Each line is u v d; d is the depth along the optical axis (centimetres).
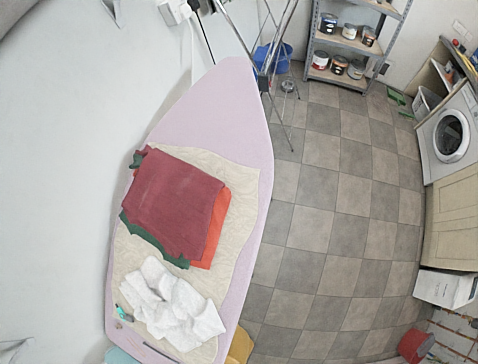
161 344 25.1
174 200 31.9
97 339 24.1
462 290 30.8
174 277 29.7
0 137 7.0
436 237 70.4
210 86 42.8
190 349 24.4
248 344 82.0
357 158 118.3
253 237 30.7
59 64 14.2
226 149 36.5
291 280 101.6
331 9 87.3
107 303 29.3
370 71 129.5
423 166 102.5
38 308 10.5
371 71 129.0
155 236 31.9
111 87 28.4
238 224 31.7
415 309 70.2
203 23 51.8
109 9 17.2
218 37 67.0
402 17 46.1
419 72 93.8
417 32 60.5
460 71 53.0
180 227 30.4
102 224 33.4
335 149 122.9
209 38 60.3
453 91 54.0
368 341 72.7
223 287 28.5
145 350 24.7
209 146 37.3
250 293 102.5
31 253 13.3
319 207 113.0
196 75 61.3
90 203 29.4
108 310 28.7
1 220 7.6
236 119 38.3
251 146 35.9
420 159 107.7
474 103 34.9
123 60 28.4
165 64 42.8
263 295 101.0
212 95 41.6
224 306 27.4
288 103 140.2
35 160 15.0
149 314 24.7
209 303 26.4
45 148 16.8
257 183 33.3
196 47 54.4
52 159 18.8
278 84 148.0
